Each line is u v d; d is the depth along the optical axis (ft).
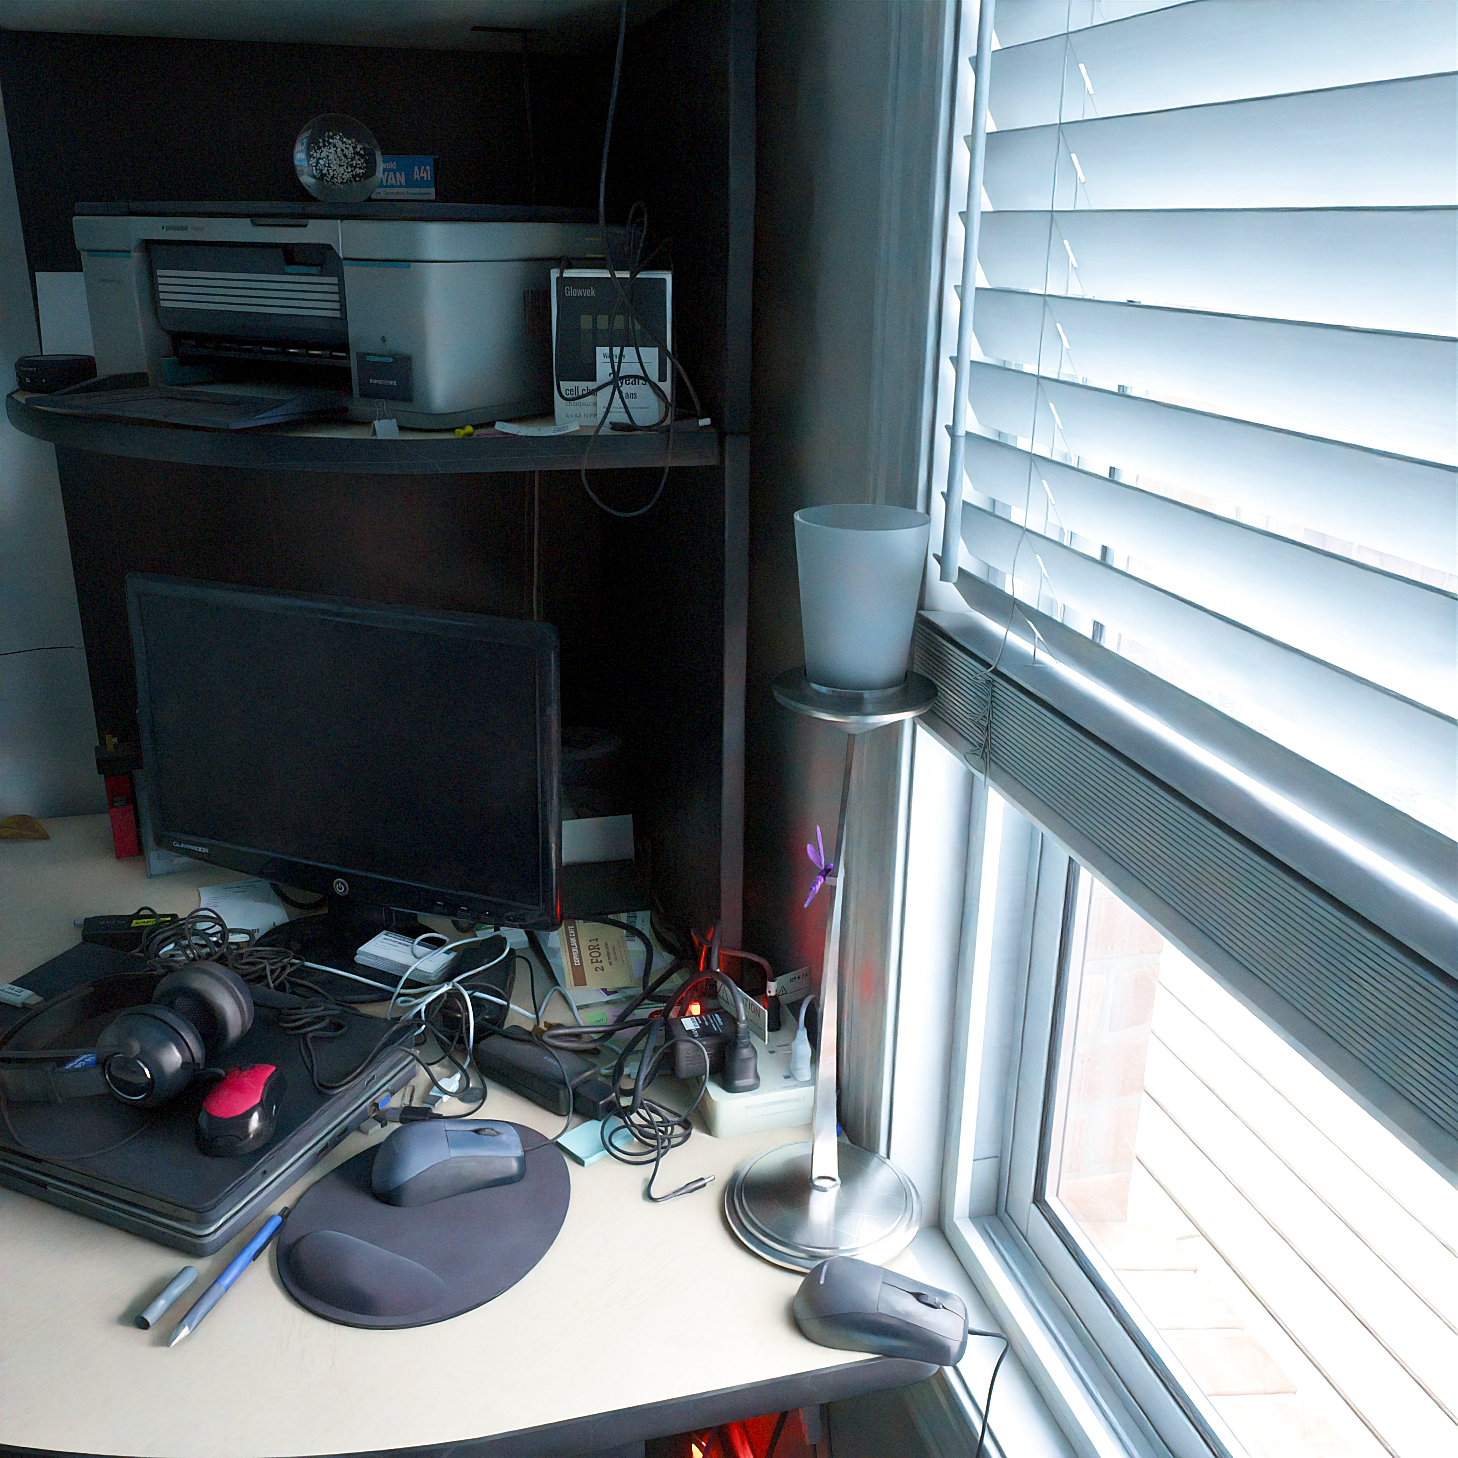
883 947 3.513
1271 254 1.949
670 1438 4.480
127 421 3.745
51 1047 3.831
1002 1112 3.660
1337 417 1.899
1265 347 1.960
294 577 5.434
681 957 4.604
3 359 5.164
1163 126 2.140
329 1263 3.205
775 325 4.074
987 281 2.902
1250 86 2.017
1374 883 1.851
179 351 4.123
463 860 4.315
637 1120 3.826
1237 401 2.115
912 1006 3.518
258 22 4.342
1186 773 2.210
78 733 5.680
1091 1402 3.168
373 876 4.457
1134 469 2.412
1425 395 1.701
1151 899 2.245
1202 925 2.118
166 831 4.748
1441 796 1.773
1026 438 2.796
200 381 4.159
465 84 5.020
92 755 5.723
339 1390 2.929
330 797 4.444
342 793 4.421
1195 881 2.126
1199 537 2.156
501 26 4.352
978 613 3.146
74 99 4.722
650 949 4.529
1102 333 2.392
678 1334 3.090
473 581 5.624
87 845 5.447
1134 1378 3.120
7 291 5.095
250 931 4.532
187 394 3.897
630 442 3.634
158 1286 3.208
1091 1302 3.292
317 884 4.555
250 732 4.493
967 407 3.025
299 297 3.745
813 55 3.586
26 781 5.688
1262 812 2.072
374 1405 2.893
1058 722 2.511
